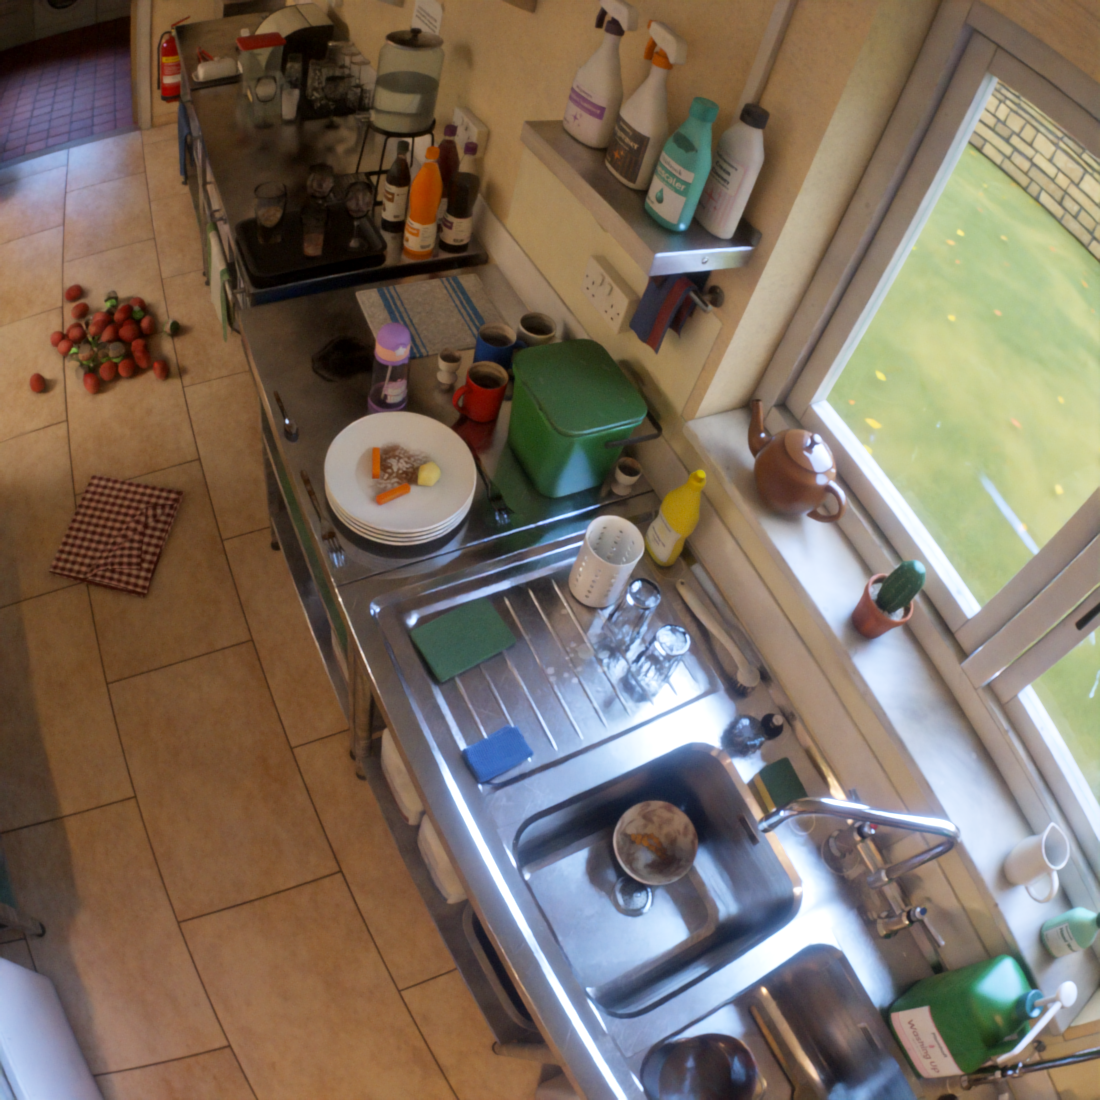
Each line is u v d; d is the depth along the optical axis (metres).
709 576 1.458
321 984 1.618
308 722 2.033
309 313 1.659
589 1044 0.927
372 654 1.224
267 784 1.901
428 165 1.694
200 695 1.997
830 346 1.257
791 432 1.253
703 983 1.019
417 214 1.769
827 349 1.265
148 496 2.306
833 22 0.847
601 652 1.342
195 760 1.885
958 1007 0.850
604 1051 0.931
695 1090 1.100
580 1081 0.882
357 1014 1.591
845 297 1.194
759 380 1.406
